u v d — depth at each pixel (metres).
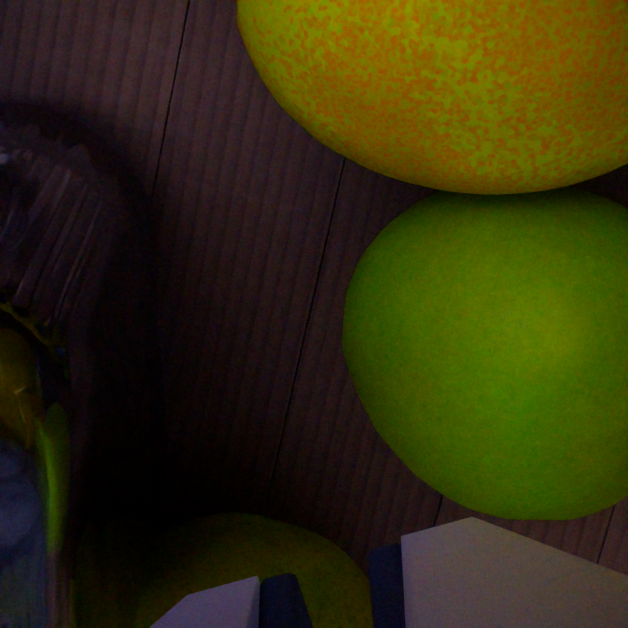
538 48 0.291
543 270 0.316
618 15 0.293
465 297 0.319
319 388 0.386
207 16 0.360
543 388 0.314
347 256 0.377
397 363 0.327
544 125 0.301
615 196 0.373
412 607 0.079
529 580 0.078
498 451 0.321
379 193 0.372
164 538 0.363
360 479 0.393
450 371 0.319
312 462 0.392
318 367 0.385
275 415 0.388
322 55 0.300
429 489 0.394
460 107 0.298
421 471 0.342
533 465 0.321
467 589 0.079
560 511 0.333
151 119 0.367
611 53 0.295
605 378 0.315
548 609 0.074
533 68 0.293
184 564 0.350
